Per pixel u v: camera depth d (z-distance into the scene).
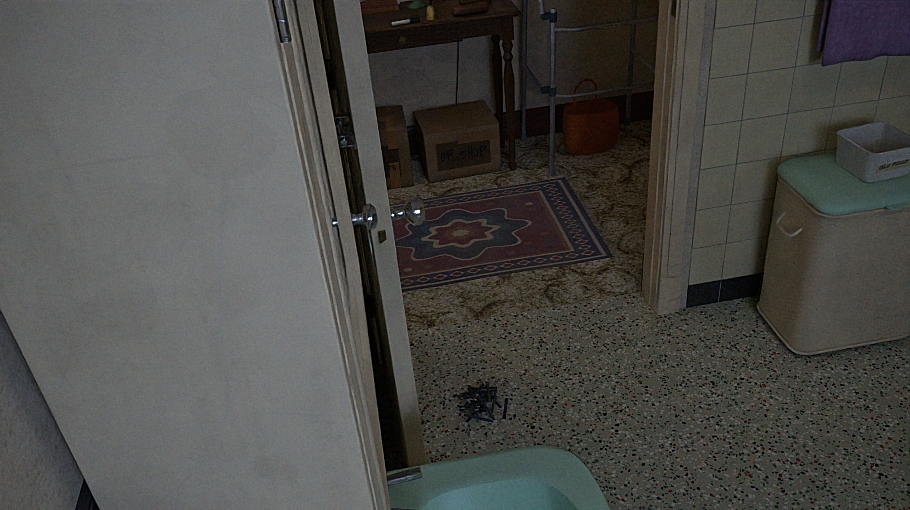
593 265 3.197
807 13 2.382
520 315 2.968
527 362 2.751
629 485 2.287
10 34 0.309
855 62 2.499
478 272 3.214
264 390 0.425
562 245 3.326
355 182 1.982
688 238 2.768
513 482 1.304
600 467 2.349
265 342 0.408
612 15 3.946
